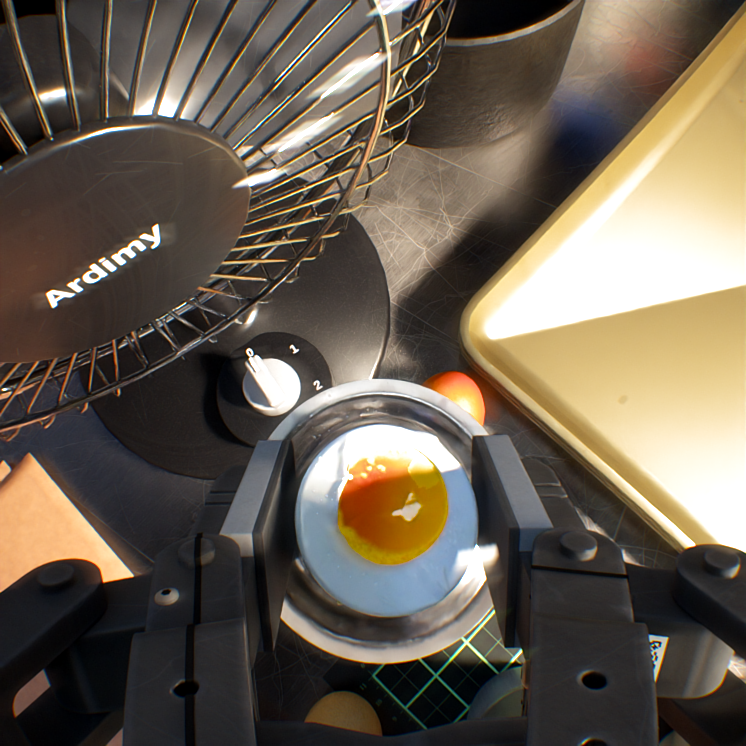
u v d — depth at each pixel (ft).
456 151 1.442
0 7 0.652
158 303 0.582
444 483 0.380
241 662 0.209
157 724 0.182
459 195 1.416
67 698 0.275
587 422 1.227
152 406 1.280
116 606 0.287
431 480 0.383
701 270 1.281
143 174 0.428
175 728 0.181
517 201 1.402
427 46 0.553
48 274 0.451
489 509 0.371
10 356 0.513
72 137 0.371
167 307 0.600
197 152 0.443
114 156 0.399
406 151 1.452
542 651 0.208
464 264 1.378
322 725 0.210
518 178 1.414
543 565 0.280
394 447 0.382
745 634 0.228
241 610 0.259
